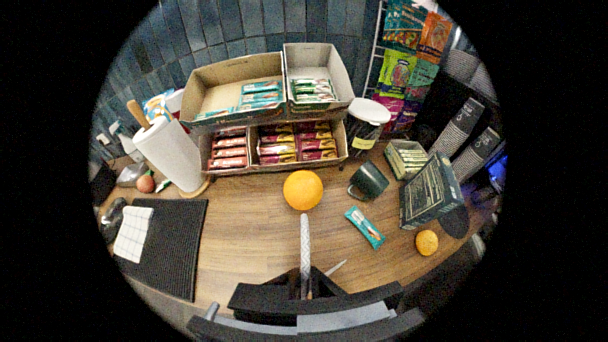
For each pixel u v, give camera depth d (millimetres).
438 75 347
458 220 247
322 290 74
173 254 229
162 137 227
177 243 254
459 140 269
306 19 282
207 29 254
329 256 260
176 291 167
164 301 509
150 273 175
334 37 327
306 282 79
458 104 295
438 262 194
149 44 213
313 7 252
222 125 306
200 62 327
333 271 234
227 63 290
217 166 344
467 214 249
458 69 255
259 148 382
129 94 302
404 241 257
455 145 289
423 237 231
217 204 352
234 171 372
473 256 567
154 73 294
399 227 282
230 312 167
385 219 306
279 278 71
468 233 212
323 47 313
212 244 273
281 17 271
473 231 208
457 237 215
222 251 264
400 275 203
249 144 327
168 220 292
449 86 313
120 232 217
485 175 290
